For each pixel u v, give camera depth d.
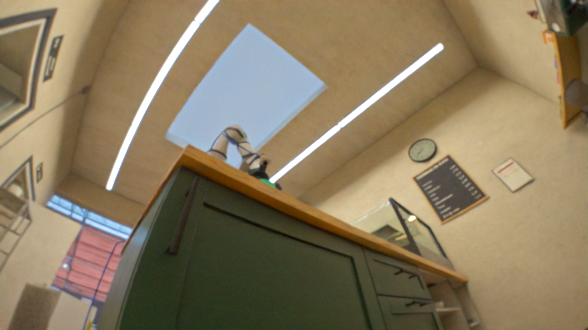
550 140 1.522
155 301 0.248
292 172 3.619
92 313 1.343
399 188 2.605
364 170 3.204
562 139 1.433
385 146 3.141
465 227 1.816
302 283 0.467
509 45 1.629
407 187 2.528
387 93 2.789
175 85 2.434
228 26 2.062
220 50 2.231
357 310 0.520
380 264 0.773
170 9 1.836
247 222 0.482
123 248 0.676
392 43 2.329
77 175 3.149
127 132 2.771
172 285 0.280
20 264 1.509
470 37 2.136
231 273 0.370
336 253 0.634
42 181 2.167
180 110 2.722
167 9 1.829
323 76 2.572
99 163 3.066
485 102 2.240
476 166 2.014
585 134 1.268
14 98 1.111
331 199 3.389
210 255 0.366
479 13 1.628
